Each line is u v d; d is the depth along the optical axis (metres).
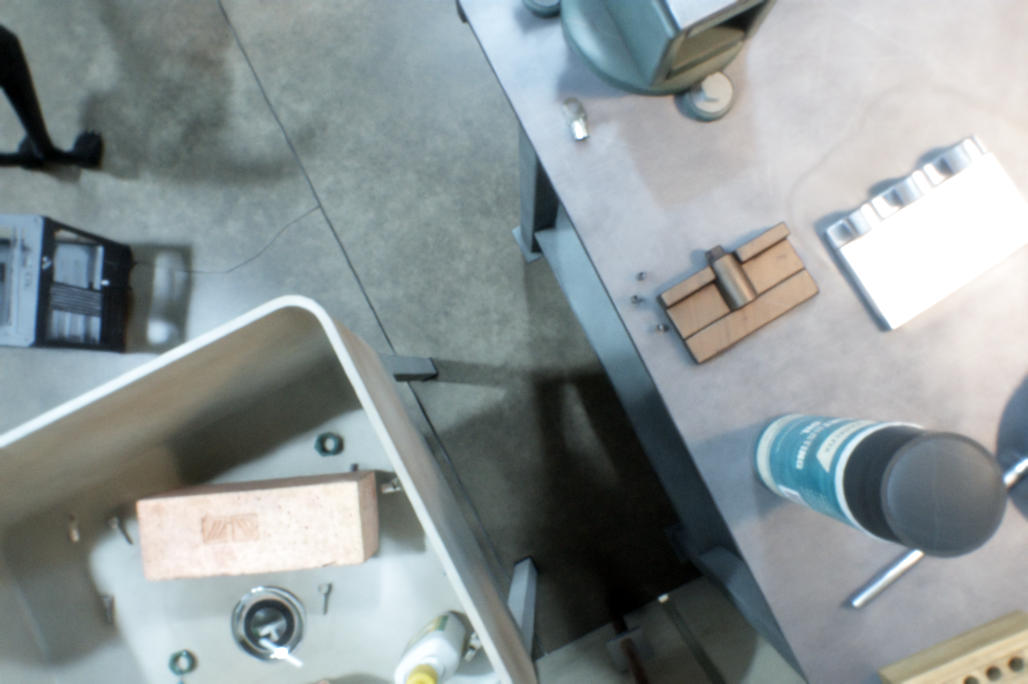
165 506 0.902
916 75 0.659
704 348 0.639
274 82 1.567
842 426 0.506
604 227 0.654
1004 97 0.658
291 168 1.562
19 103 1.286
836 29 0.660
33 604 0.988
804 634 0.643
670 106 0.657
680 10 0.531
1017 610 0.643
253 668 0.987
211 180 1.561
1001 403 0.650
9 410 1.545
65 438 0.759
